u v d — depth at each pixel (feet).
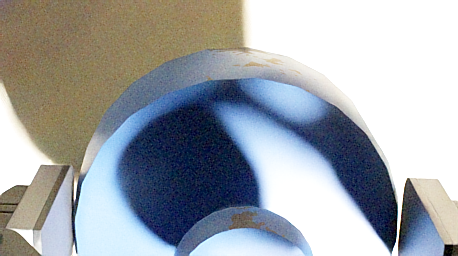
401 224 0.659
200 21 0.834
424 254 0.586
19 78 0.772
